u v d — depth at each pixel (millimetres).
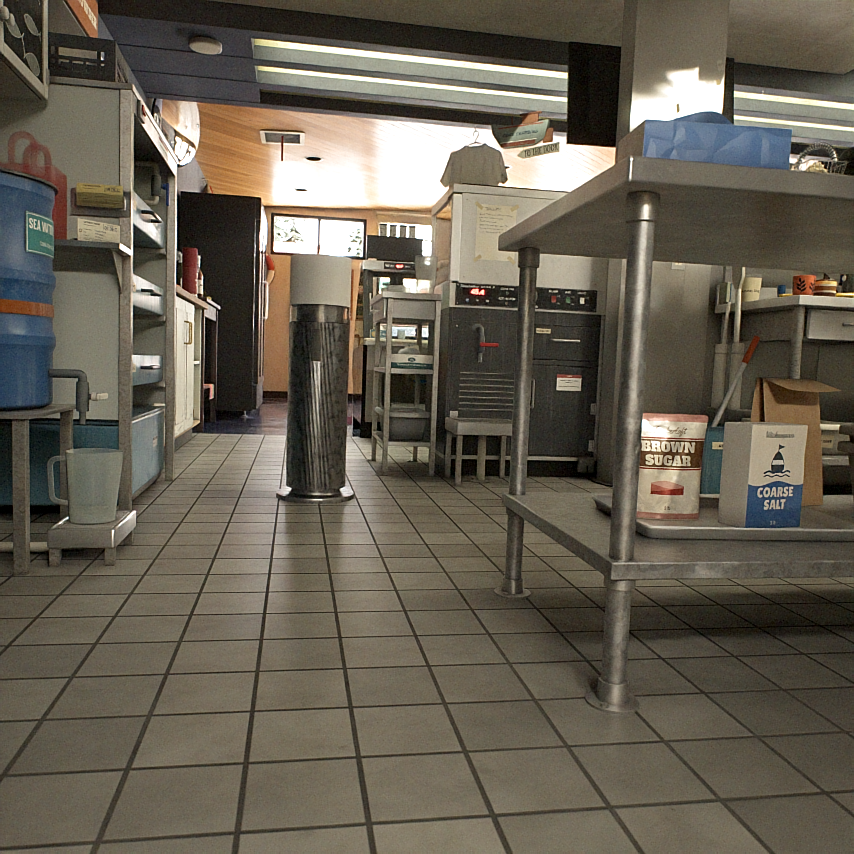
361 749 1086
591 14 4042
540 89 4806
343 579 1926
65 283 2366
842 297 3127
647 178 1126
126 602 1684
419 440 3812
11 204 1843
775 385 1813
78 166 2342
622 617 1239
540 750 1103
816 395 1862
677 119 1236
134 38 4272
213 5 4055
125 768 1013
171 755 1050
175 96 5199
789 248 1647
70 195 2345
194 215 6709
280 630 1548
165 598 1722
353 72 4643
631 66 3582
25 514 1844
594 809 960
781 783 1038
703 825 935
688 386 3756
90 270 2375
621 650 1245
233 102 5276
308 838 880
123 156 2353
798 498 1542
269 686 1282
